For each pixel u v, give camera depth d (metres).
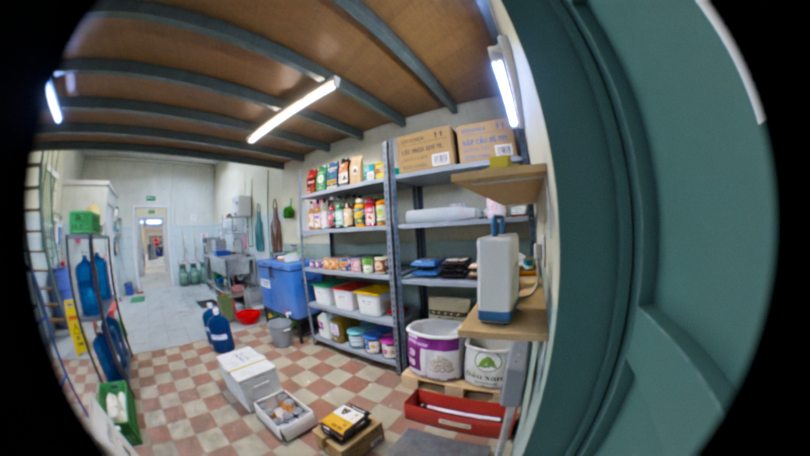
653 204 0.179
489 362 1.260
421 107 1.974
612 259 0.241
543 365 0.367
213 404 0.990
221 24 0.628
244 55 0.951
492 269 0.456
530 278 0.787
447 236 1.991
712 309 0.052
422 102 1.881
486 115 1.788
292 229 3.115
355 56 1.209
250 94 1.307
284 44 0.972
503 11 0.339
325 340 2.179
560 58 0.261
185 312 2.643
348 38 1.035
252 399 1.087
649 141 0.170
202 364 1.457
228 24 0.661
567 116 0.270
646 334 0.145
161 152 1.629
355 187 1.947
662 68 0.091
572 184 0.274
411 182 1.892
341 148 2.612
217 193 5.152
